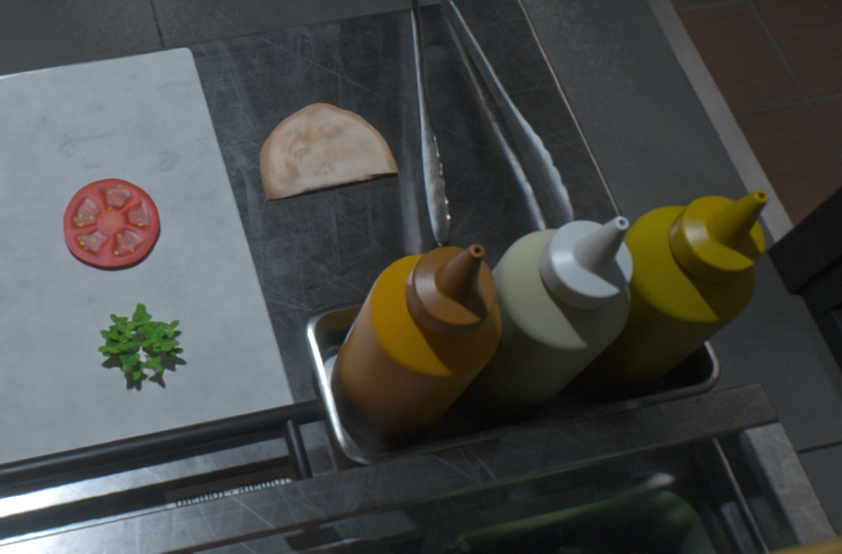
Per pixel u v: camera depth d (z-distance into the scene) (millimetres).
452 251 562
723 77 1903
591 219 759
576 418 650
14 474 616
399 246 745
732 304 585
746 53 1930
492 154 782
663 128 1849
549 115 799
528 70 818
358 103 800
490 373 637
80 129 766
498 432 645
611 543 728
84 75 788
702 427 623
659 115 1861
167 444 627
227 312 703
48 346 689
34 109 773
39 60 1883
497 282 599
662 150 1828
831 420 1611
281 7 1951
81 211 730
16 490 660
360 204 760
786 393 1629
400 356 571
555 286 564
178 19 1933
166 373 682
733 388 635
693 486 692
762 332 1675
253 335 696
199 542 585
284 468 670
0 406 670
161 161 755
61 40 1905
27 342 690
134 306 703
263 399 676
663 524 697
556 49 1922
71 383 678
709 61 1919
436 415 629
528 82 813
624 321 584
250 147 780
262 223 751
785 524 601
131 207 732
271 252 740
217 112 793
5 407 669
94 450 624
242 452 675
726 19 1965
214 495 661
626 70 1904
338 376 662
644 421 624
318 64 816
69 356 686
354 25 834
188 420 668
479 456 612
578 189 770
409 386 586
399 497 600
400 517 665
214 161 756
